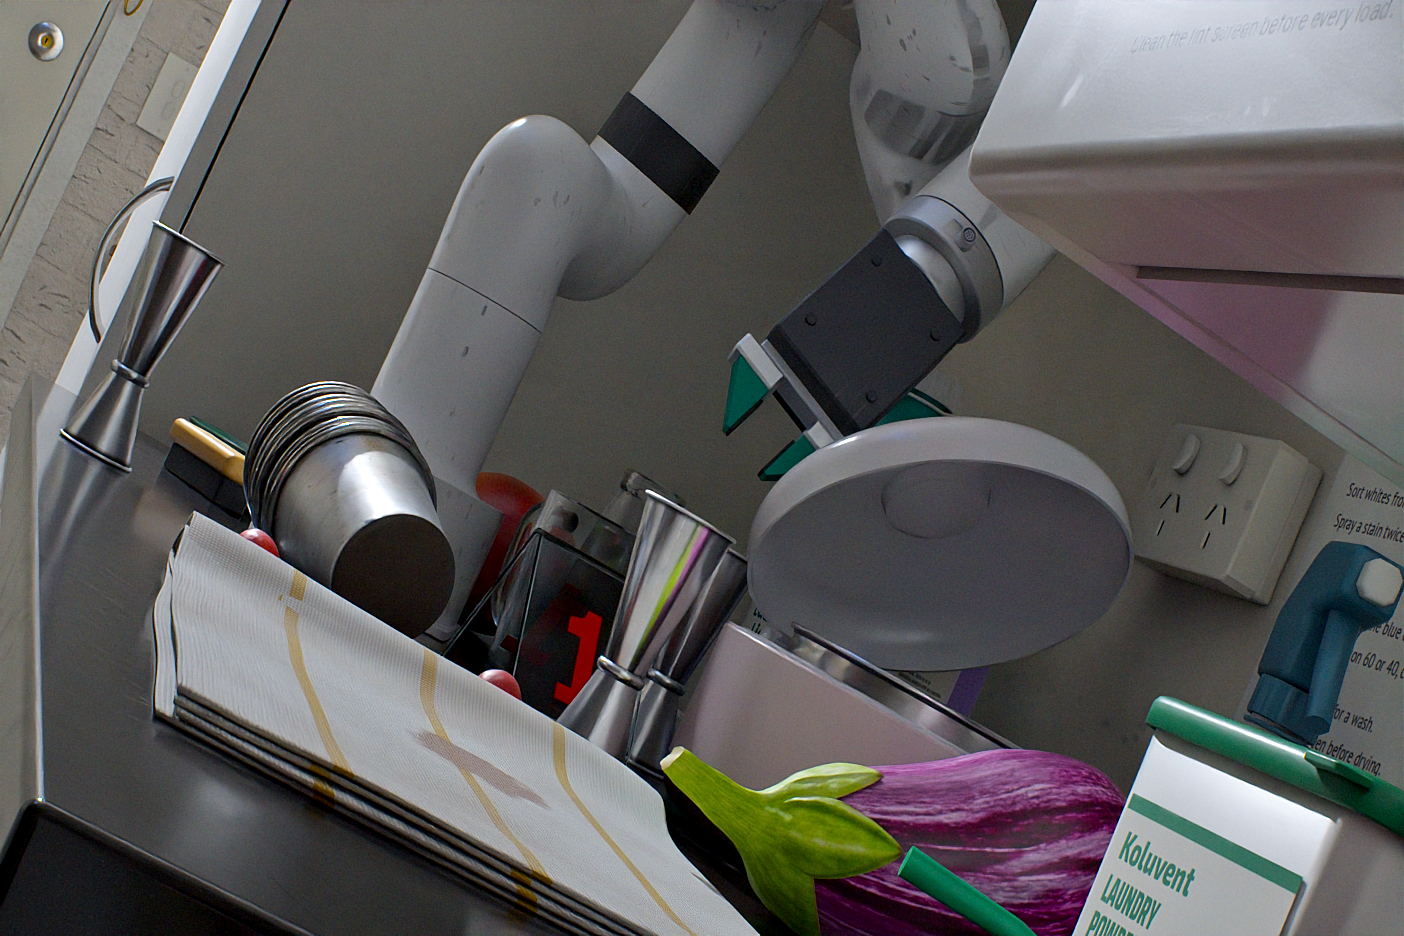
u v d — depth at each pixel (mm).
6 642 595
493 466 1662
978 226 1171
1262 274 351
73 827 389
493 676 912
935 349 1154
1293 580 1117
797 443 1136
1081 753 1238
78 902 389
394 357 1273
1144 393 1347
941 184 1191
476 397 1264
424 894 502
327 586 956
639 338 1689
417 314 1272
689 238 1694
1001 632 1129
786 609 1107
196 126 1641
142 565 804
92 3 3209
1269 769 577
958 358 1623
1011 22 1439
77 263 3235
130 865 392
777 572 1097
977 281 1166
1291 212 306
